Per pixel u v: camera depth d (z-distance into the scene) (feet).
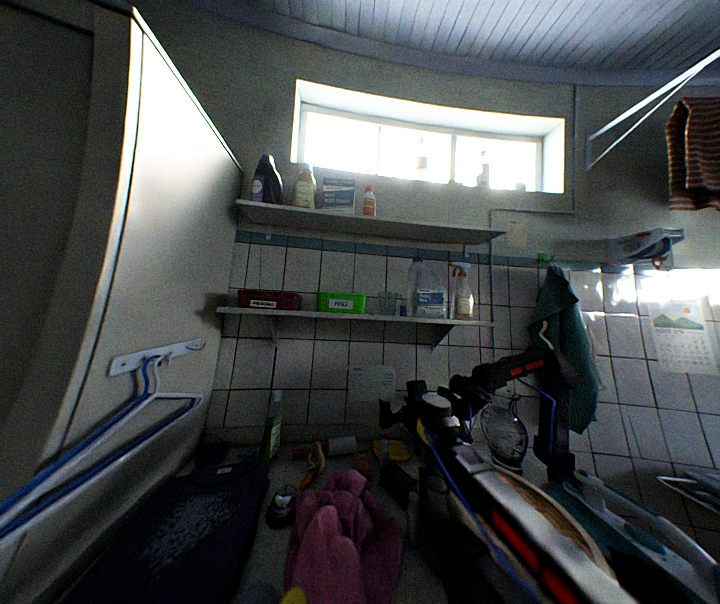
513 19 3.262
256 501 1.768
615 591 0.838
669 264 3.721
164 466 2.084
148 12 3.173
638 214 3.779
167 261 1.840
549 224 3.587
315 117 3.752
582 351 2.954
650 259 3.700
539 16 3.247
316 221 2.826
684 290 3.687
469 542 1.303
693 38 3.651
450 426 1.437
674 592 1.426
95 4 1.587
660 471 3.277
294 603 1.143
